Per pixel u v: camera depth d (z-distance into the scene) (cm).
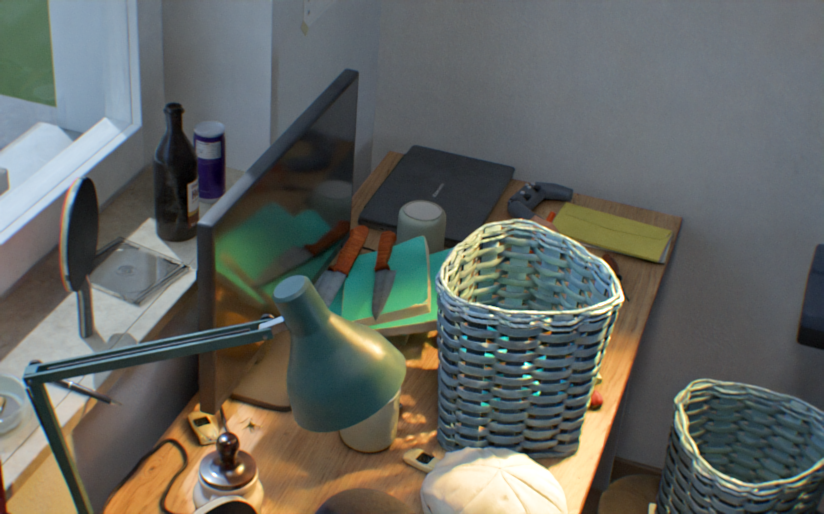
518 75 272.7
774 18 249.8
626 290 248.4
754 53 254.4
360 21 264.7
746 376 290.8
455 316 192.4
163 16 227.7
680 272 283.3
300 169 204.4
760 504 204.3
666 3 255.1
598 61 265.5
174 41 229.5
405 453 204.6
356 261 243.2
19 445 174.3
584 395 201.9
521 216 263.3
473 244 204.9
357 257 244.6
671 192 274.6
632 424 307.2
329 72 254.4
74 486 170.9
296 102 241.3
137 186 231.3
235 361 197.3
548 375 196.4
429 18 272.9
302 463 202.5
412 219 245.2
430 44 275.7
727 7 251.7
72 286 183.2
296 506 194.7
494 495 187.9
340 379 156.2
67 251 179.5
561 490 193.7
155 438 216.4
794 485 204.0
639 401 303.3
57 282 205.6
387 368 158.9
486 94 277.3
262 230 195.0
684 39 257.5
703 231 276.7
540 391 198.8
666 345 293.5
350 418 157.1
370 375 157.1
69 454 169.1
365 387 156.8
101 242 215.8
